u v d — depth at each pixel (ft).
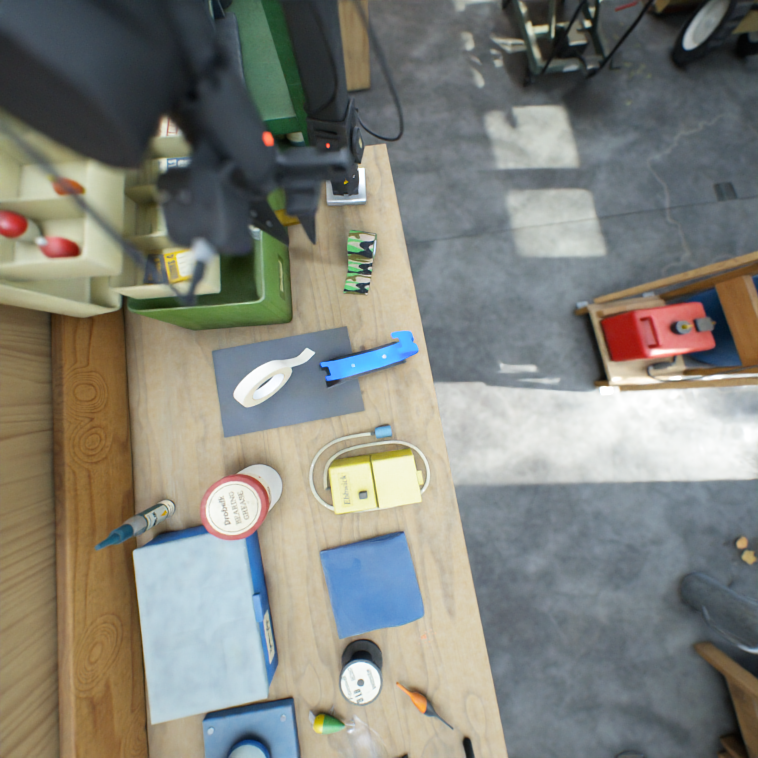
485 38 5.270
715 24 4.638
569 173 4.905
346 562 1.315
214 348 1.473
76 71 0.263
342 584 1.305
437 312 4.556
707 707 3.837
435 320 4.538
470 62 5.197
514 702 3.831
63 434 1.125
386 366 1.405
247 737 1.209
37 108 0.305
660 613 3.988
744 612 3.420
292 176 0.632
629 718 3.814
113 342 1.402
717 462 4.270
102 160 0.372
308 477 1.390
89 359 1.270
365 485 1.247
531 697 3.840
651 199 4.849
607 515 4.159
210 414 1.428
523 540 4.106
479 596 4.003
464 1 5.380
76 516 1.113
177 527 1.356
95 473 1.212
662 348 3.523
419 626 1.305
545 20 5.333
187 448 1.405
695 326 3.547
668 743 3.778
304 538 1.353
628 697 3.847
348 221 1.574
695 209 4.829
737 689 3.477
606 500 4.187
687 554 4.094
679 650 3.928
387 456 1.307
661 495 4.201
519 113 5.059
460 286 4.618
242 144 0.515
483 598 4.000
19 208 0.819
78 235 0.872
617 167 4.927
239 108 0.474
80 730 1.010
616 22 5.337
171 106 0.434
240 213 0.518
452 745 1.243
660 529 4.138
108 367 1.354
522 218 4.786
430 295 4.594
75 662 1.030
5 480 0.975
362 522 1.364
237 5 1.605
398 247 1.555
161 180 0.463
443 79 5.144
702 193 4.870
